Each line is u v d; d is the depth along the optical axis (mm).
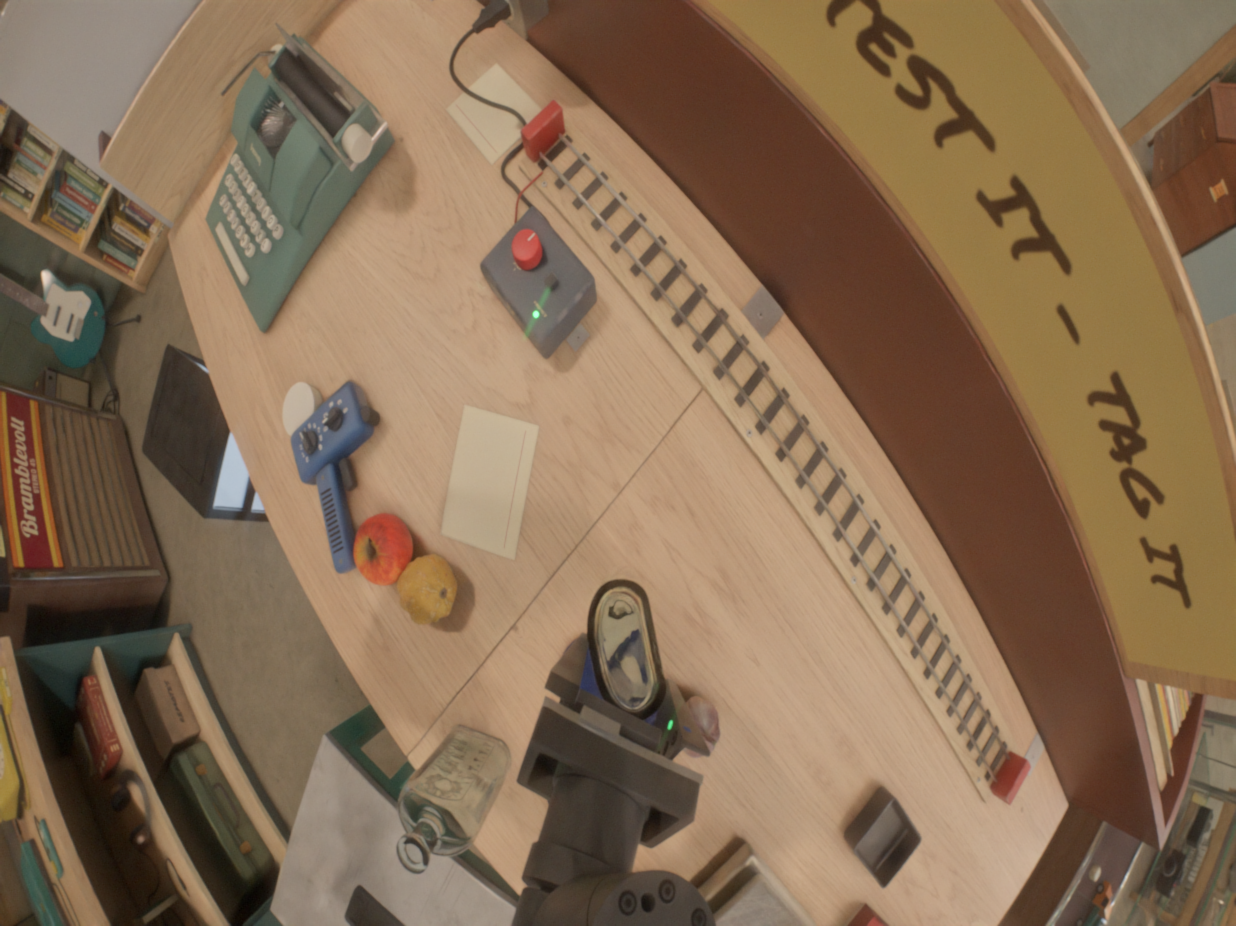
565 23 512
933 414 433
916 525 551
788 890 503
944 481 478
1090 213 170
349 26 621
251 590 1305
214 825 979
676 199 585
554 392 564
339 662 1291
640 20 412
